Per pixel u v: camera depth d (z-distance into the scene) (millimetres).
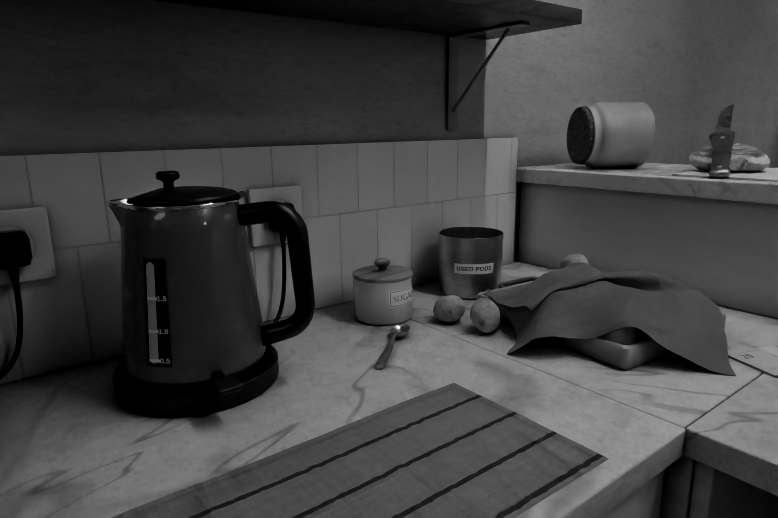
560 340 739
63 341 683
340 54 858
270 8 737
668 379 640
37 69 627
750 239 843
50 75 635
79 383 652
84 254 680
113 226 694
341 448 511
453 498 440
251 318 617
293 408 587
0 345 643
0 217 614
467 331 798
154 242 554
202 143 753
